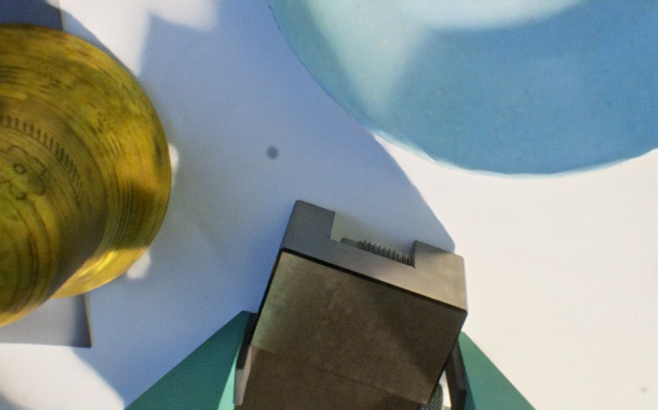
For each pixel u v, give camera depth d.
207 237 0.259
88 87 0.234
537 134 0.229
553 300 0.260
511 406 0.217
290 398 0.251
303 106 0.245
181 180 0.254
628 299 0.259
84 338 0.271
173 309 0.268
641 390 0.268
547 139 0.228
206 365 0.224
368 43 0.227
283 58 0.241
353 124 0.246
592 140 0.226
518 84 0.232
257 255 0.260
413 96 0.228
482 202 0.251
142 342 0.272
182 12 0.239
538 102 0.231
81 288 0.254
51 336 0.271
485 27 0.231
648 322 0.261
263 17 0.238
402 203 0.253
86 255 0.231
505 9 0.229
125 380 0.277
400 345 0.232
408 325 0.230
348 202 0.254
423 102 0.229
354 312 0.230
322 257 0.228
